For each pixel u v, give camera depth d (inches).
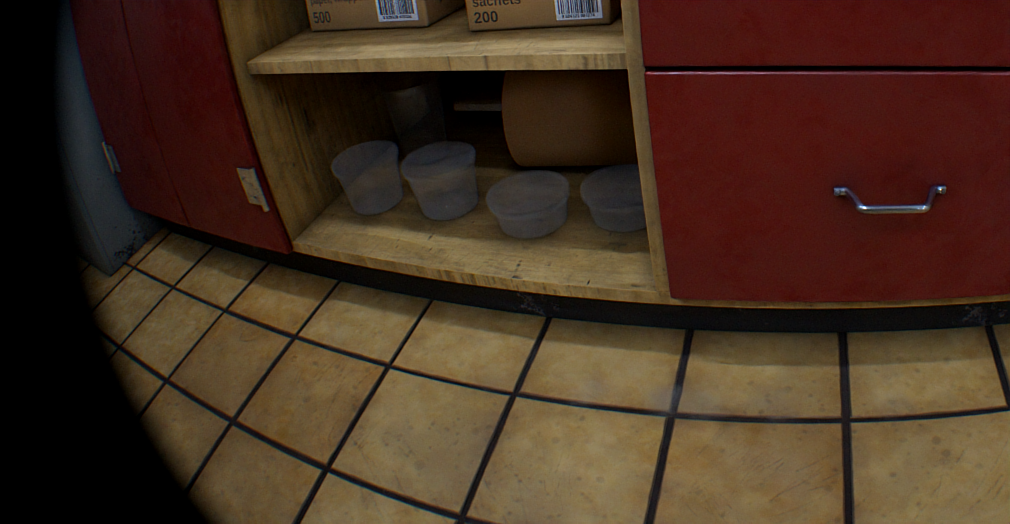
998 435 23.42
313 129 32.11
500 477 21.79
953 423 24.51
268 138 27.82
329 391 24.61
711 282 26.19
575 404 26.47
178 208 29.30
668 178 24.32
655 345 30.36
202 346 24.85
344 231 30.79
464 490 20.78
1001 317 30.01
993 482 21.04
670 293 26.66
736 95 22.77
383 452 21.82
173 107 25.85
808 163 23.63
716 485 22.26
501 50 25.16
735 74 22.48
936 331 30.36
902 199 23.98
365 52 26.04
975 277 25.29
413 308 31.80
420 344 29.11
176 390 20.84
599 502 21.15
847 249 25.05
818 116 22.87
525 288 28.27
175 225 34.58
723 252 25.51
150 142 27.36
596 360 29.21
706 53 22.24
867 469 22.67
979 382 26.65
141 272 29.53
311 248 29.26
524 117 34.50
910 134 22.89
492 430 24.29
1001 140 22.73
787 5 21.38
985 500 20.25
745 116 23.07
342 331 29.05
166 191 28.89
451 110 46.77
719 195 24.44
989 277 25.26
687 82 22.71
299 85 30.80
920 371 27.84
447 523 18.94
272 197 28.00
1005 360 27.76
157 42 24.21
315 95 32.38
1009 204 23.79
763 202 24.43
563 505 20.82
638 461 23.38
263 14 27.29
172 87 25.28
